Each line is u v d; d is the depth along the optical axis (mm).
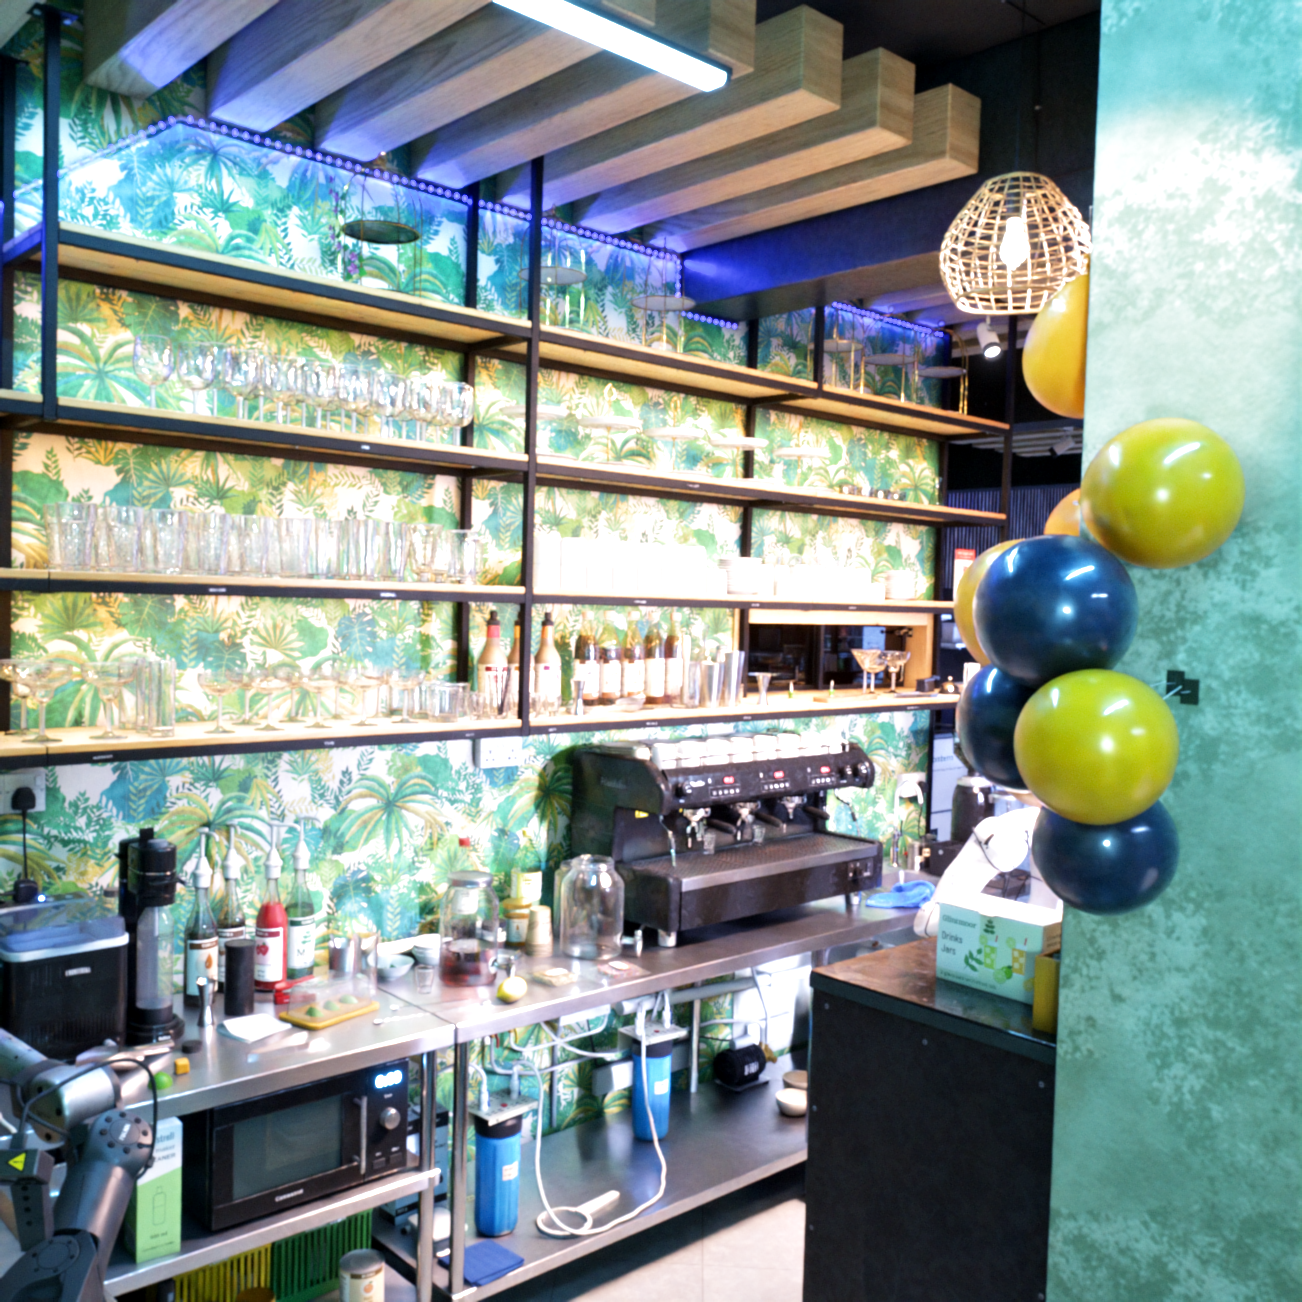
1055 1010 1873
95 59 2750
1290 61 1562
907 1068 2024
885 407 4320
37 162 2762
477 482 3591
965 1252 1945
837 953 4813
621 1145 3782
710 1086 4263
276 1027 2813
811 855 3925
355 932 3396
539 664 3623
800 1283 3391
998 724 1652
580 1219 3324
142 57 2667
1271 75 1579
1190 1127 1663
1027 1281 1866
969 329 5035
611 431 3921
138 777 2979
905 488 4969
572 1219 3323
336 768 3332
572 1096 3950
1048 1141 1839
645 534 4040
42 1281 1096
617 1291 3326
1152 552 1531
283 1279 2859
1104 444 1747
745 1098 4169
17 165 2735
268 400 3152
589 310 3837
